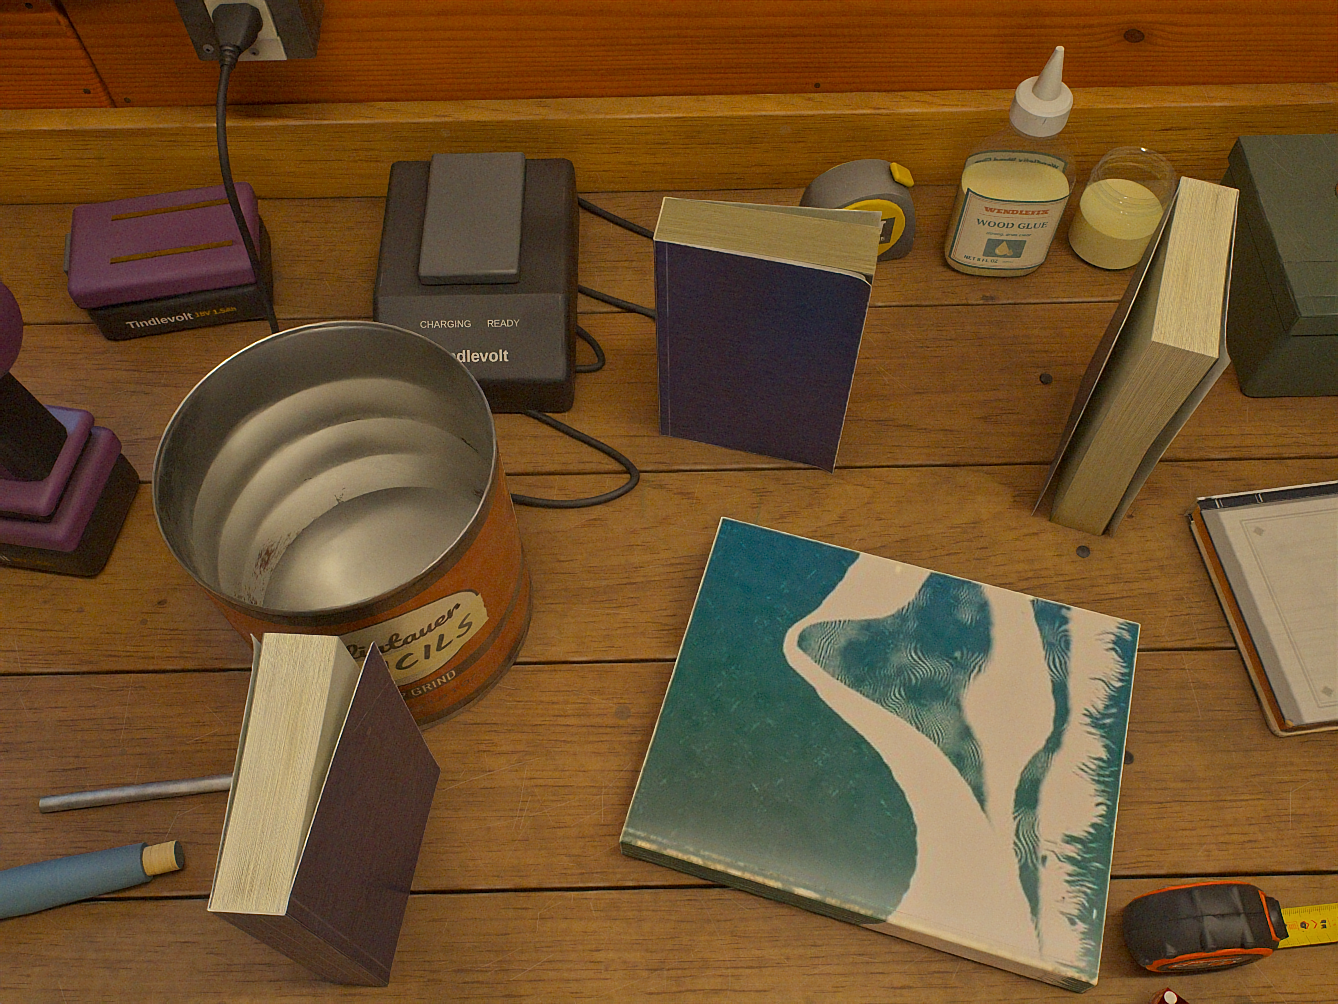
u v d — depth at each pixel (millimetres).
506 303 730
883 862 594
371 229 840
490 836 632
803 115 796
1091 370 719
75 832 635
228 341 793
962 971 597
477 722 662
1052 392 767
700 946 604
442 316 730
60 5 742
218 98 653
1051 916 581
